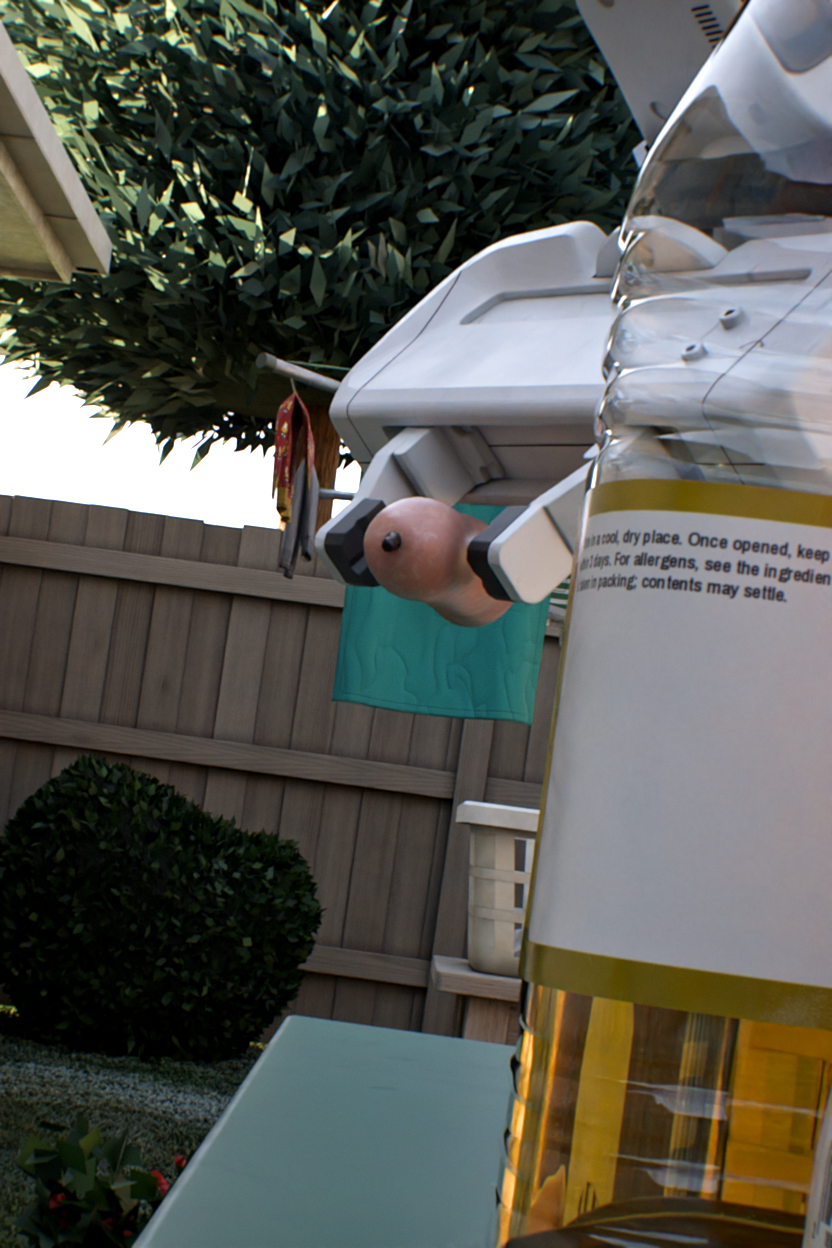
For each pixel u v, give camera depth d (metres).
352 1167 0.592
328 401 10.048
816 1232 0.302
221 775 9.064
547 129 9.167
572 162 8.954
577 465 0.672
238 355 9.226
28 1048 7.921
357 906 9.010
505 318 0.728
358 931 9.004
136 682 9.115
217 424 11.076
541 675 9.029
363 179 8.927
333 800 9.051
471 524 0.642
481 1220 0.535
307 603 9.063
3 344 10.684
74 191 7.513
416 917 9.009
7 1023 8.712
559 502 0.618
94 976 7.856
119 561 9.087
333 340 9.340
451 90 9.136
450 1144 0.664
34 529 9.156
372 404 0.725
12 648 9.132
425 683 4.771
